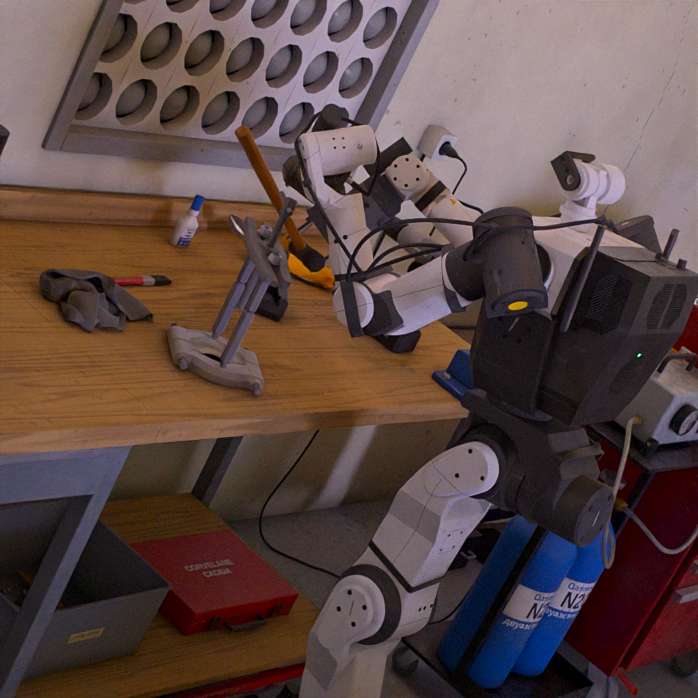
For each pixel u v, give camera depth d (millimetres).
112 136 3626
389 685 4413
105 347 3197
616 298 2970
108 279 3293
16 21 3288
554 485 3086
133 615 3619
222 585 3990
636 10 4759
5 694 3264
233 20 3739
